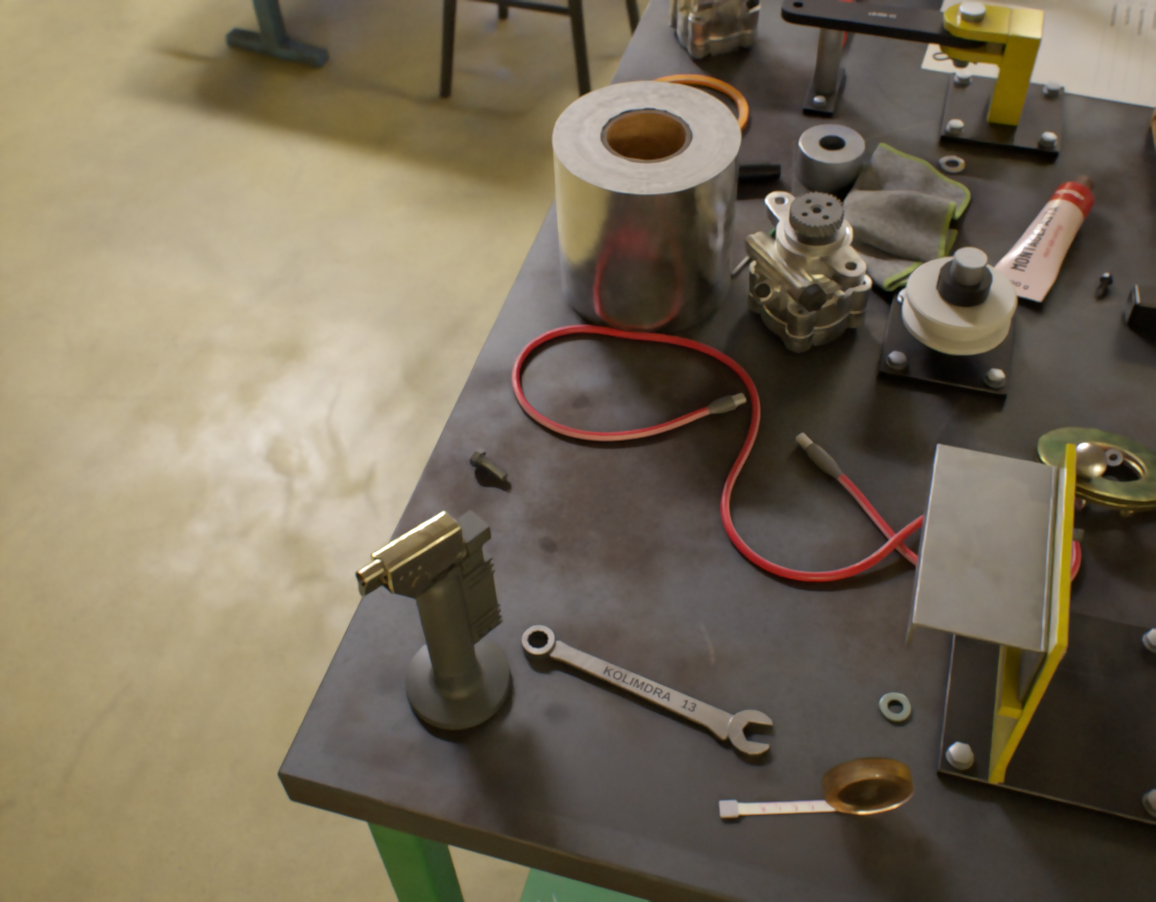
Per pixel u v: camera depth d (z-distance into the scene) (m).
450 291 2.396
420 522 0.910
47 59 2.975
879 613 0.847
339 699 0.817
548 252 1.101
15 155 2.727
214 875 1.659
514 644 0.840
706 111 0.982
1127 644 0.816
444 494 0.926
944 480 0.726
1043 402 0.967
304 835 1.692
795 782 0.769
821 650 0.829
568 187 0.953
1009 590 0.676
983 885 0.724
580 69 2.650
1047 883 0.724
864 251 1.077
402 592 0.694
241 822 1.706
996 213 1.117
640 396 0.985
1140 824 0.743
